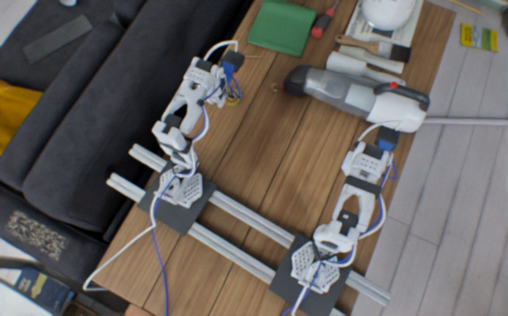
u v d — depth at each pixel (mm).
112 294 1578
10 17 2112
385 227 1646
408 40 1074
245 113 1015
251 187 941
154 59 1001
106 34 1057
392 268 1586
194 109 709
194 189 889
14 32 1542
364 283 828
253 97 1031
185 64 1133
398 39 1076
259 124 1002
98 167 929
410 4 994
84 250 1040
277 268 872
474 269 1573
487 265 1577
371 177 654
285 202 926
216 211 922
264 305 846
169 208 891
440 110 1835
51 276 1493
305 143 979
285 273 833
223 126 1003
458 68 1915
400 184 1711
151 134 1114
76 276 1026
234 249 860
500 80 1886
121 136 968
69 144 911
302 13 1093
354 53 1063
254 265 852
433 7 1122
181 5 1051
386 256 1603
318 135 986
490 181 1705
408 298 1543
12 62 1491
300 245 853
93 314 1371
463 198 1681
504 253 1592
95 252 1054
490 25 2006
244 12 1343
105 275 877
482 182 1704
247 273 870
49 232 1058
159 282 869
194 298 855
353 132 987
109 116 939
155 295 859
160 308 849
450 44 1967
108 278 874
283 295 818
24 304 1026
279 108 1017
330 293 817
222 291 858
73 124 930
